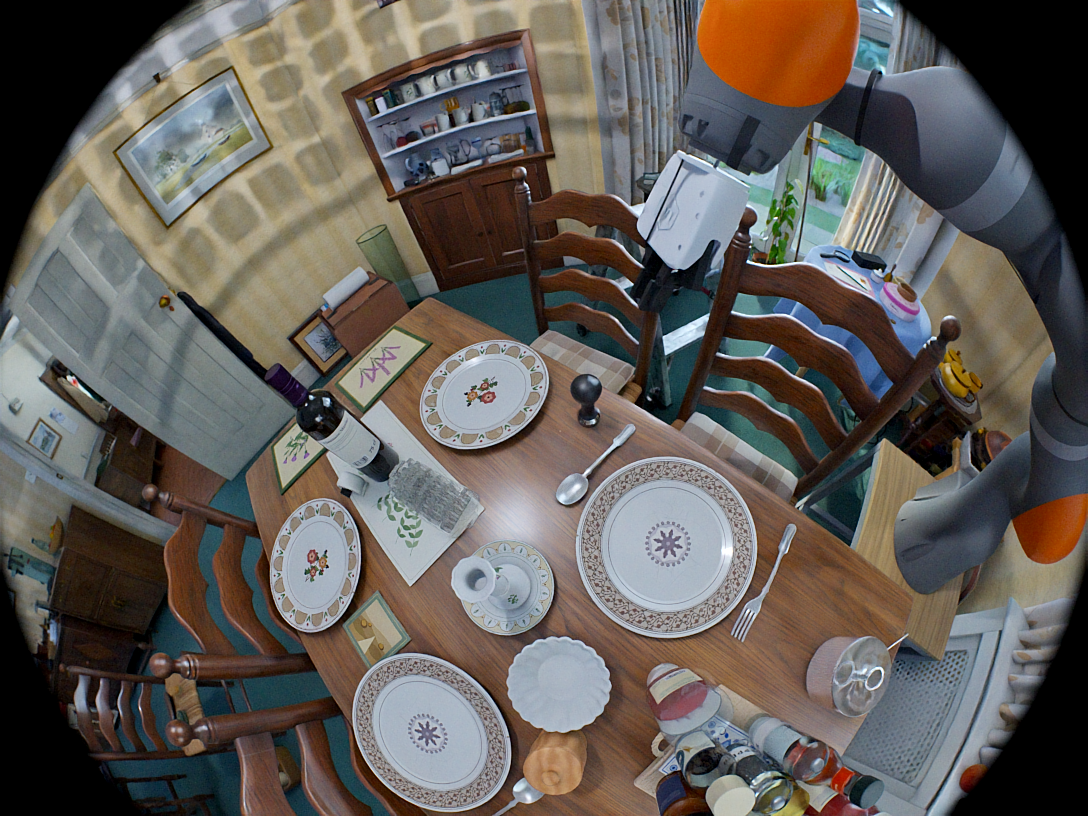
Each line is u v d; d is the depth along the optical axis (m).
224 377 1.360
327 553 0.495
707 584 0.378
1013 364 0.402
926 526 0.355
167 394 1.082
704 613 0.351
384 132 1.270
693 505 0.439
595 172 1.533
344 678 0.379
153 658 0.153
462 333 0.741
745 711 0.271
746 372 0.615
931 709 0.227
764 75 0.099
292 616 0.425
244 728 0.199
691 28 0.798
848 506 0.988
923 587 0.340
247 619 0.384
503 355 0.653
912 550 0.382
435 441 0.590
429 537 0.489
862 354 0.780
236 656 0.284
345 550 0.490
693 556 0.402
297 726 0.279
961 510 0.272
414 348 0.741
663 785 0.226
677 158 0.218
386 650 0.399
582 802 0.250
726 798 0.134
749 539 0.384
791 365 1.394
